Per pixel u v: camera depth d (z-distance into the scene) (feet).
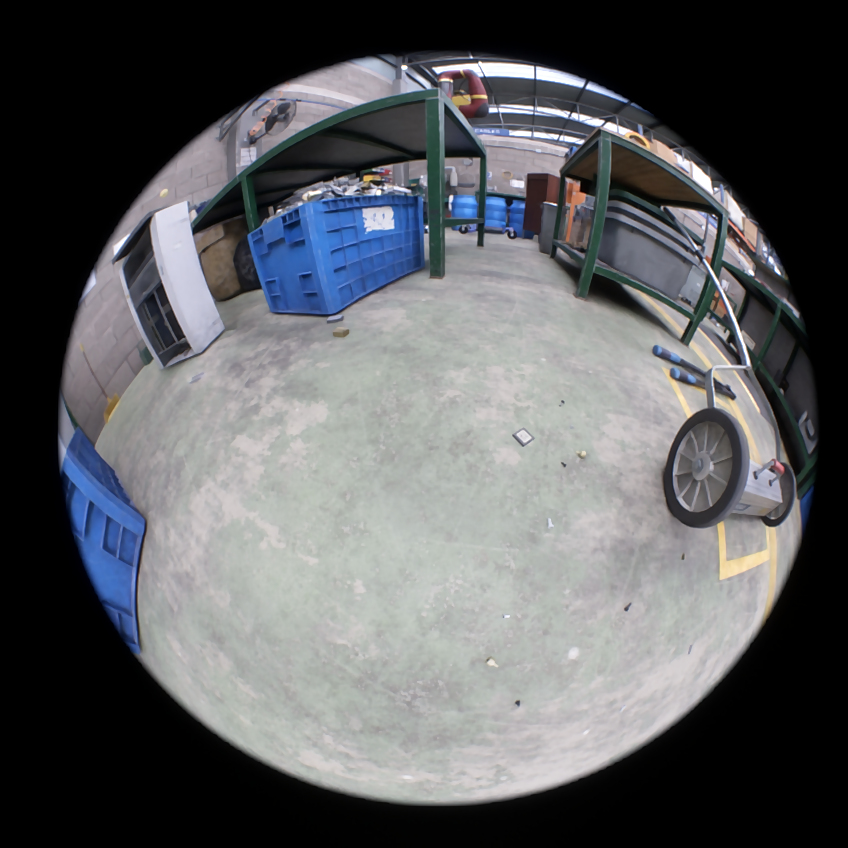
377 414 1.164
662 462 0.929
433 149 1.224
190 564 0.566
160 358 1.807
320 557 0.725
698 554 0.552
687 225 4.865
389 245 2.201
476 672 0.468
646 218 1.225
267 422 1.146
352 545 0.765
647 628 0.429
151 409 1.344
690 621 0.336
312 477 0.939
